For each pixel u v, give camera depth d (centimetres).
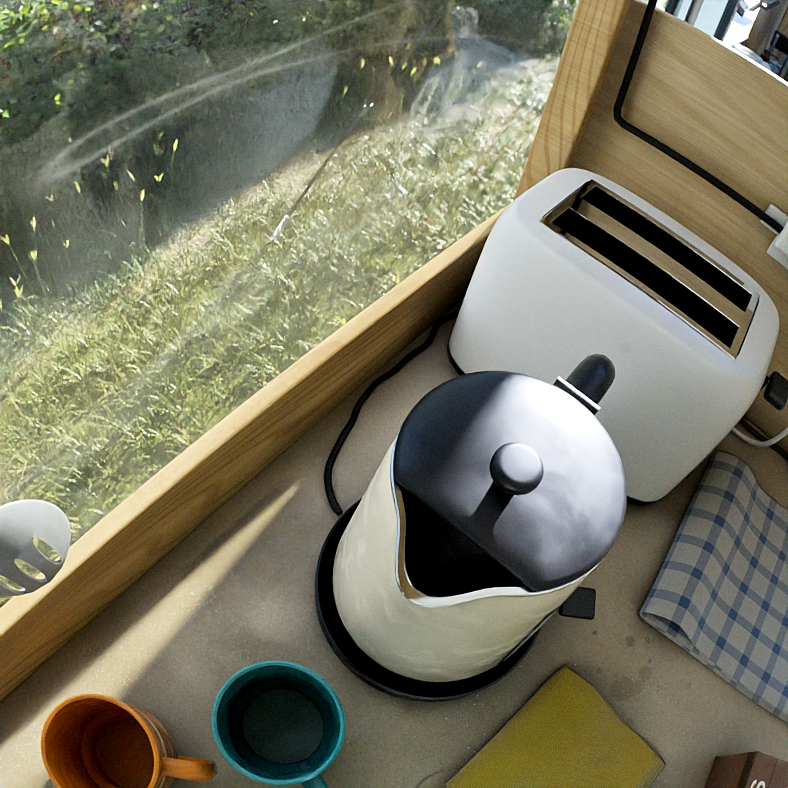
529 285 43.9
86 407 197.3
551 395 29.6
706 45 39.4
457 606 26.0
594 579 47.1
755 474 55.7
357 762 36.7
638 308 39.1
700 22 84.7
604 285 39.9
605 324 41.0
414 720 39.0
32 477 178.7
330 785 35.4
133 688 37.2
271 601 43.0
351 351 48.2
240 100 327.8
